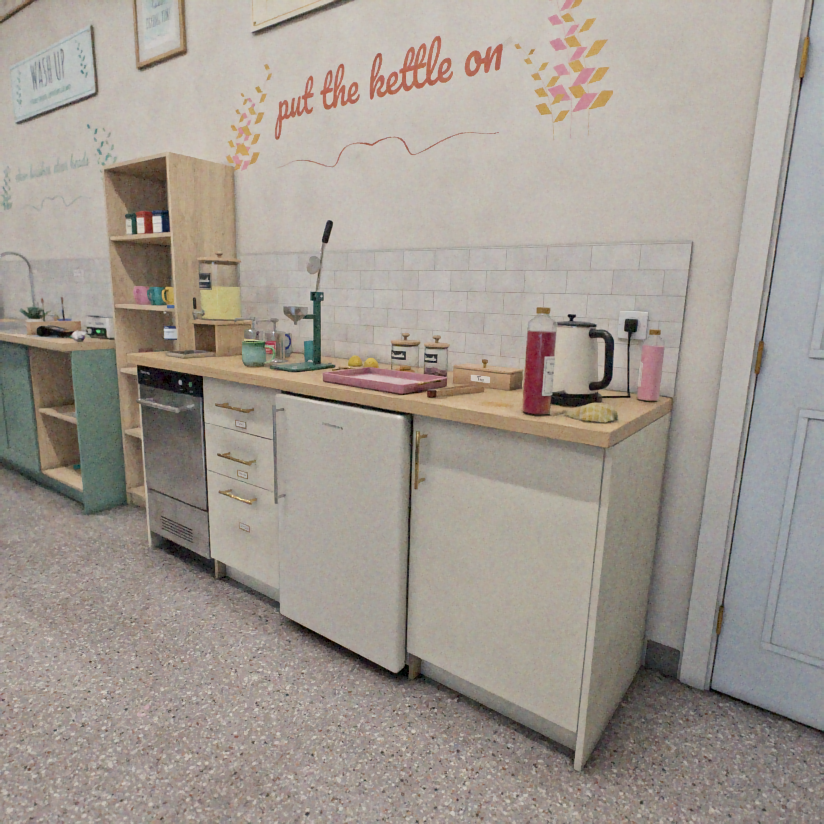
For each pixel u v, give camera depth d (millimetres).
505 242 1981
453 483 1575
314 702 1690
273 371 2041
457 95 2009
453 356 2167
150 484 2564
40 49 3740
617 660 1621
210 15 2713
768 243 1518
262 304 2779
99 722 1589
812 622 1599
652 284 1710
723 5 1513
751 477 1637
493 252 2005
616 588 1495
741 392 1606
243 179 2742
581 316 1852
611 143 1728
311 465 1853
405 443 1625
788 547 1608
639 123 1675
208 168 2665
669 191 1653
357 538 1774
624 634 1645
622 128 1704
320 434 1806
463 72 1983
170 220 2564
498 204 1976
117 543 2700
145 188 3020
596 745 1558
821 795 1419
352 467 1743
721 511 1681
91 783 1394
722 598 1726
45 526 2867
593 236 1800
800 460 1557
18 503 3157
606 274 1785
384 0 2130
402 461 1628
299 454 1880
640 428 1461
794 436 1561
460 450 1545
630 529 1526
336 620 1890
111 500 3129
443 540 1624
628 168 1710
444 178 2088
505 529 1496
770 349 1565
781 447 1583
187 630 2029
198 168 2625
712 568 1719
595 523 1346
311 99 2414
